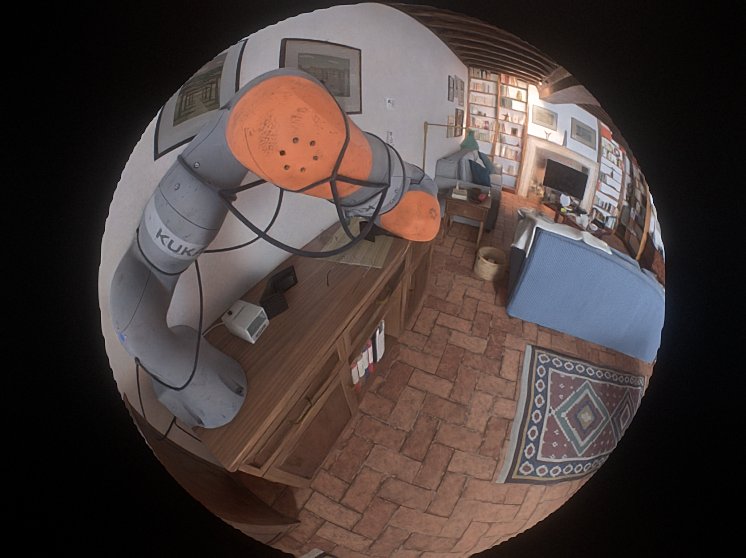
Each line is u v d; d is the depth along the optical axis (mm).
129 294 222
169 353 315
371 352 1233
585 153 2956
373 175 316
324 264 960
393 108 1322
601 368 1286
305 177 222
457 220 2893
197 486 328
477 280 2141
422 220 504
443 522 729
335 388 820
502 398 1276
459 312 1843
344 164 239
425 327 1737
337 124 200
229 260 729
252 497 676
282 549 434
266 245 873
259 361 613
